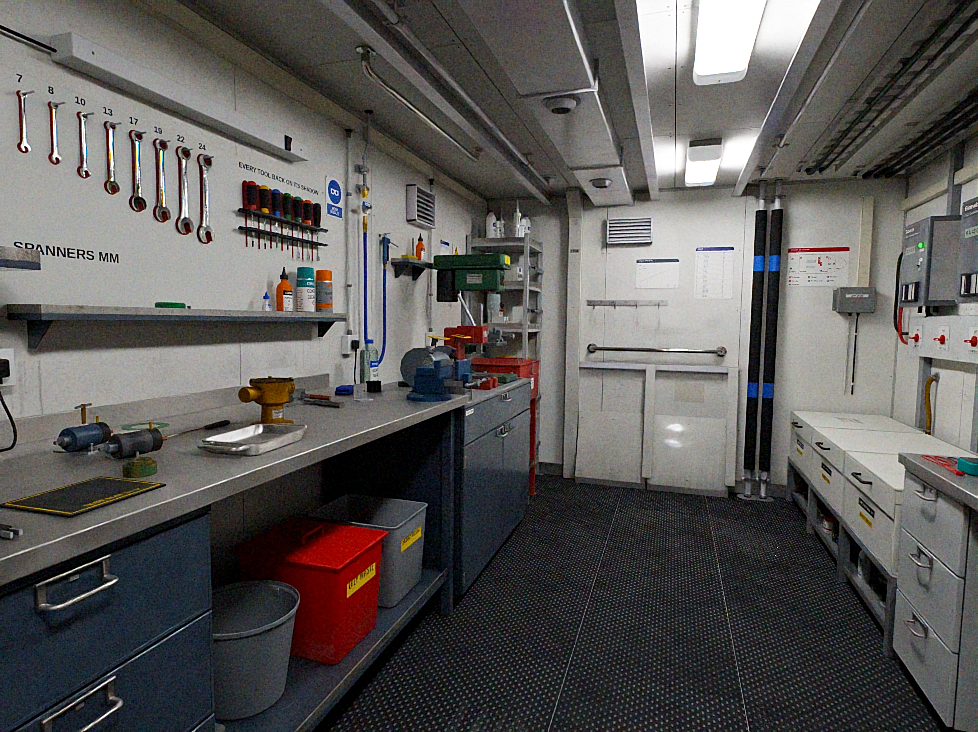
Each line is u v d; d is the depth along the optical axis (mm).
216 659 1418
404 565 2093
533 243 4118
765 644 2162
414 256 3130
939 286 2957
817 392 3893
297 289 2203
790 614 2388
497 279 3128
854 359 3796
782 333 3937
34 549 739
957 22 1755
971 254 2522
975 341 2594
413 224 3288
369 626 1870
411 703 1804
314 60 2140
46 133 1351
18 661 747
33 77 1320
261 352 2111
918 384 3284
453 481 2318
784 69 2167
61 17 1393
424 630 2230
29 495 949
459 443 2342
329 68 2207
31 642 761
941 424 3078
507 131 2914
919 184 3475
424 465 2400
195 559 1022
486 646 2126
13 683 742
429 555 2422
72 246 1419
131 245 1572
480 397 2532
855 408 3827
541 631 2233
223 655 1415
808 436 3377
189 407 1784
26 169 1312
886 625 2100
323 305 2316
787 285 3904
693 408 4157
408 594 2141
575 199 4142
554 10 1589
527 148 3199
